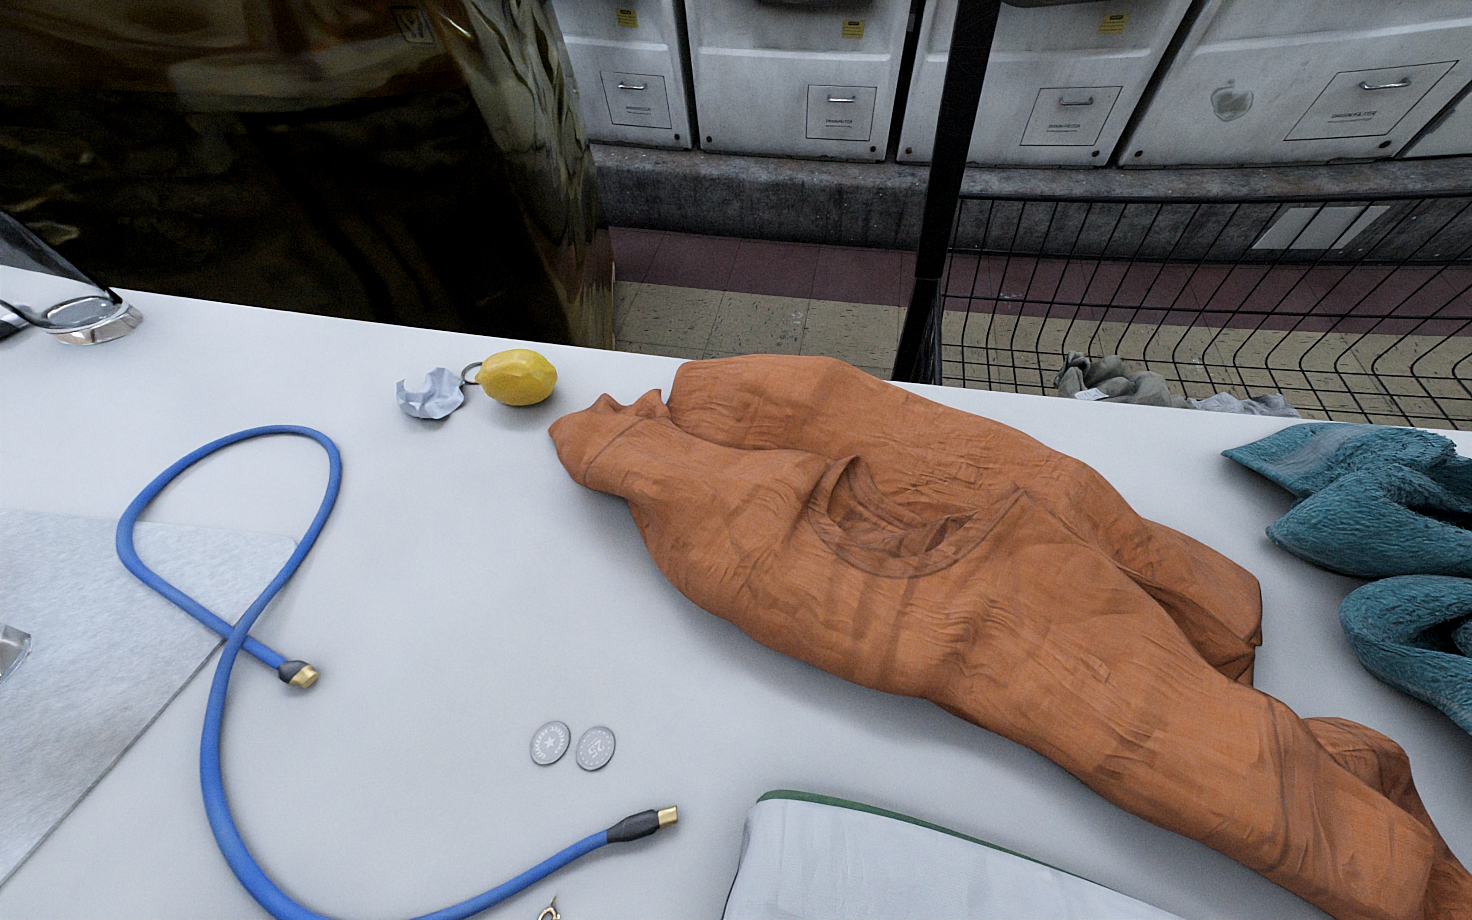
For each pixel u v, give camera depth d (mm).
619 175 2097
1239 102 1777
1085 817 352
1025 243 2046
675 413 517
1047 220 1971
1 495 507
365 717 393
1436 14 1637
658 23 1839
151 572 453
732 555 388
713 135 2053
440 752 378
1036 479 427
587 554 458
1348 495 415
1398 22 1649
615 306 1976
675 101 1989
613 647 413
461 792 365
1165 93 1776
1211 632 379
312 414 553
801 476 444
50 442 538
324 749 384
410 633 425
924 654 359
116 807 375
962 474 449
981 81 651
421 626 427
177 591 443
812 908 285
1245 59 1705
